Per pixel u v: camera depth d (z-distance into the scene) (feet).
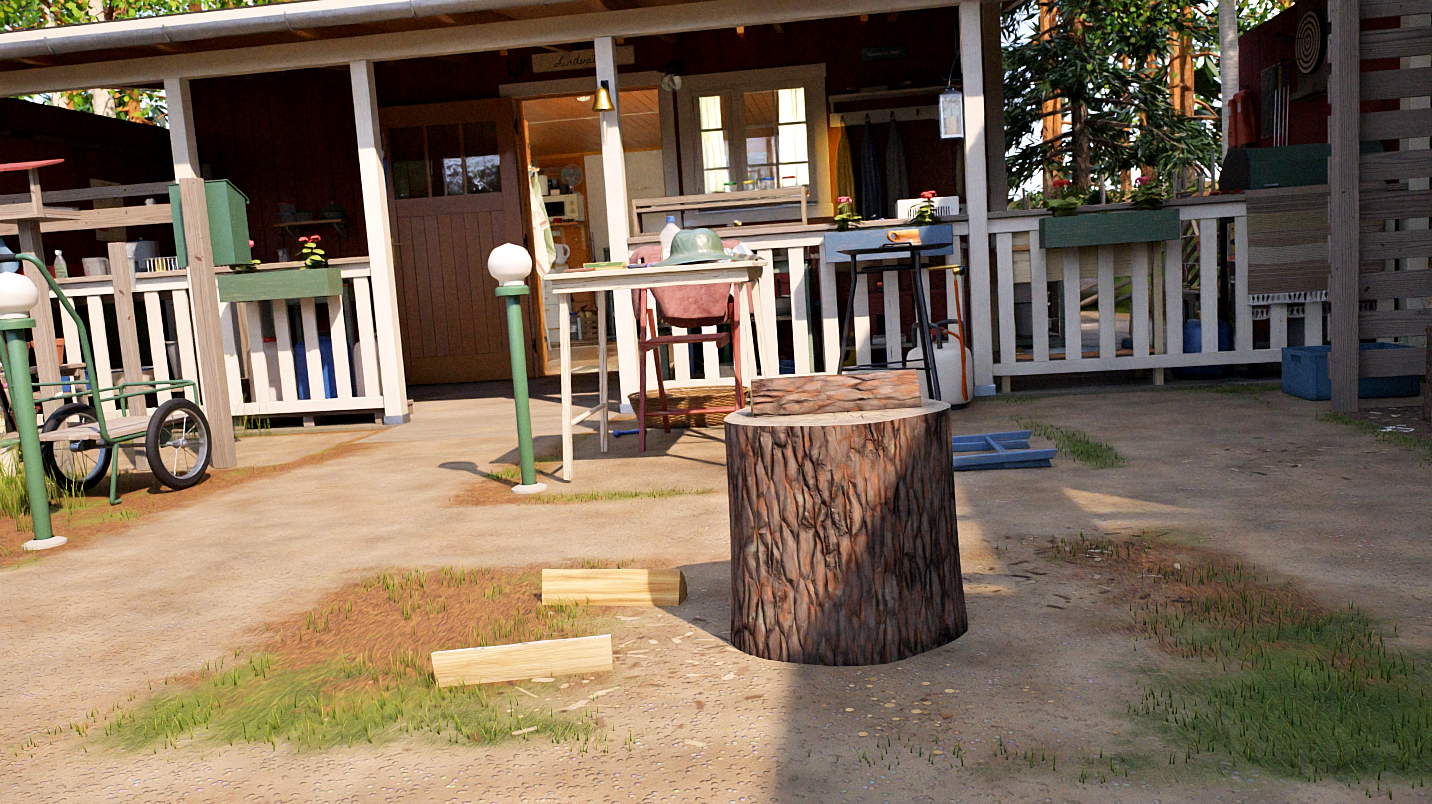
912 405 6.449
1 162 20.554
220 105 26.119
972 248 17.012
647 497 11.060
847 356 24.972
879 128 24.252
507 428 17.031
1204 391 16.090
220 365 14.836
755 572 6.270
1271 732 4.917
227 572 9.114
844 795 4.596
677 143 24.857
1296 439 11.868
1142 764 4.696
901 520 6.093
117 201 23.755
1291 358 15.065
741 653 6.380
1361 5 13.069
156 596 8.503
